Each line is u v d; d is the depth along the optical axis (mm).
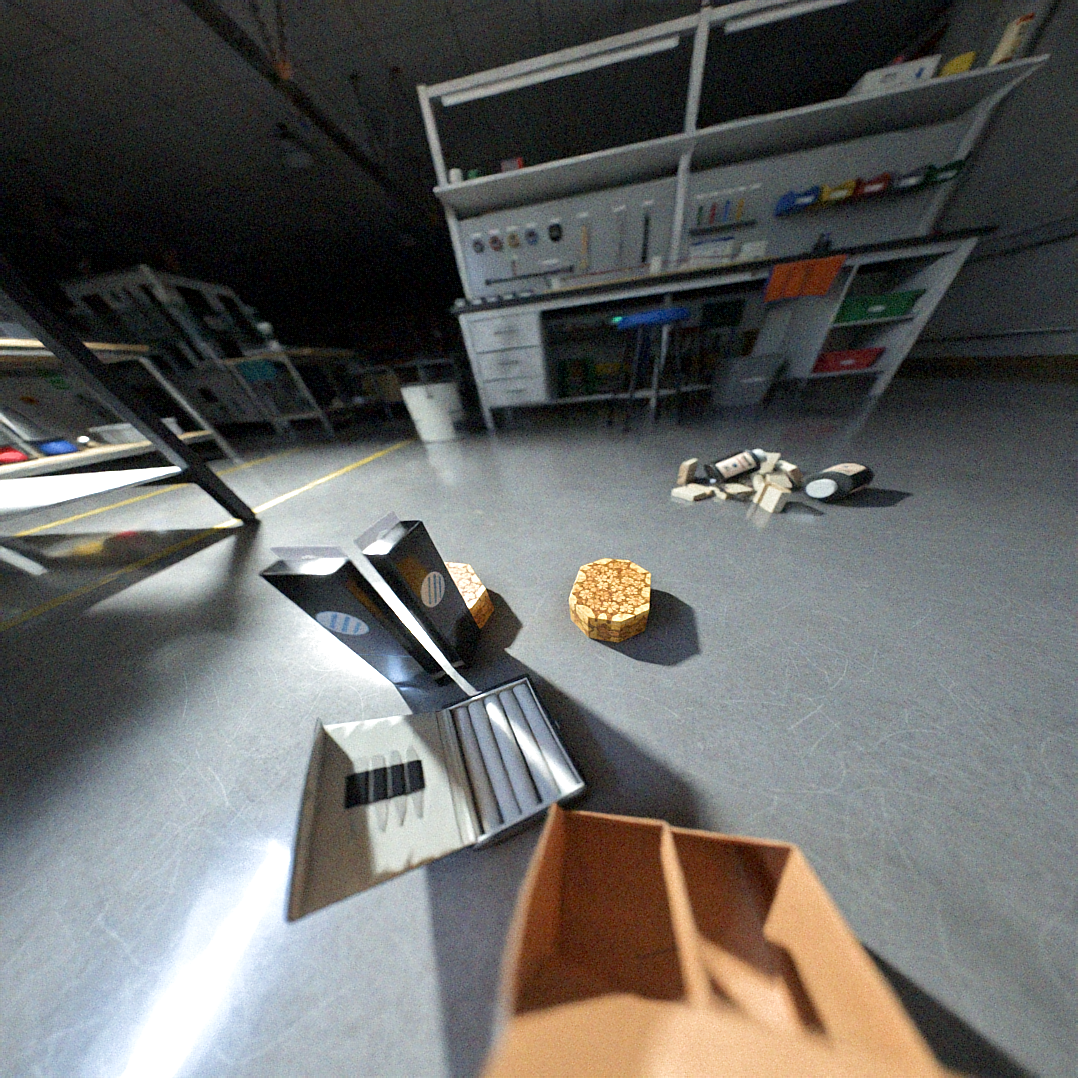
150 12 1903
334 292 7613
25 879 256
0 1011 199
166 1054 180
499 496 941
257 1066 174
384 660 330
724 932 197
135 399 711
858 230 1534
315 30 2095
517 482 1043
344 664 423
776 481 764
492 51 2363
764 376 1780
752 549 564
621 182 1569
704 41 1211
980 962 179
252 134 2853
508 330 1675
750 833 236
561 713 333
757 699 325
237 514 923
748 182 1457
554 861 172
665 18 2270
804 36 2524
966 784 249
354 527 842
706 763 279
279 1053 176
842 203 1450
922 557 497
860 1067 53
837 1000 133
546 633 435
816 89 3077
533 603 494
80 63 2131
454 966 196
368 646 307
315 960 204
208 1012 191
